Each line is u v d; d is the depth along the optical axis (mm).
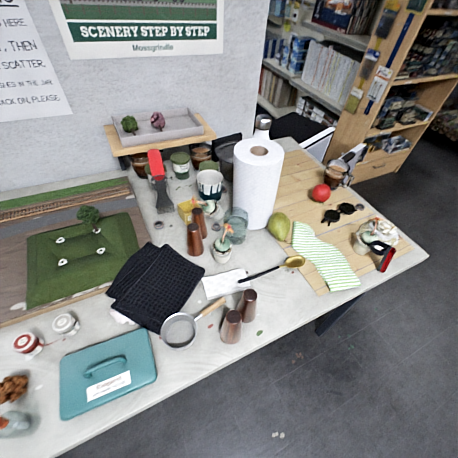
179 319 546
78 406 418
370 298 1538
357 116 1818
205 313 533
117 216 666
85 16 581
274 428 1080
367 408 1158
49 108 673
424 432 1117
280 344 1311
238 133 940
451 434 1121
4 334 503
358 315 1457
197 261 657
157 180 638
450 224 2055
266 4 733
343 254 713
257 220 715
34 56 590
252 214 694
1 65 576
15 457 391
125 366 462
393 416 1147
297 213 807
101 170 863
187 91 806
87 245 593
